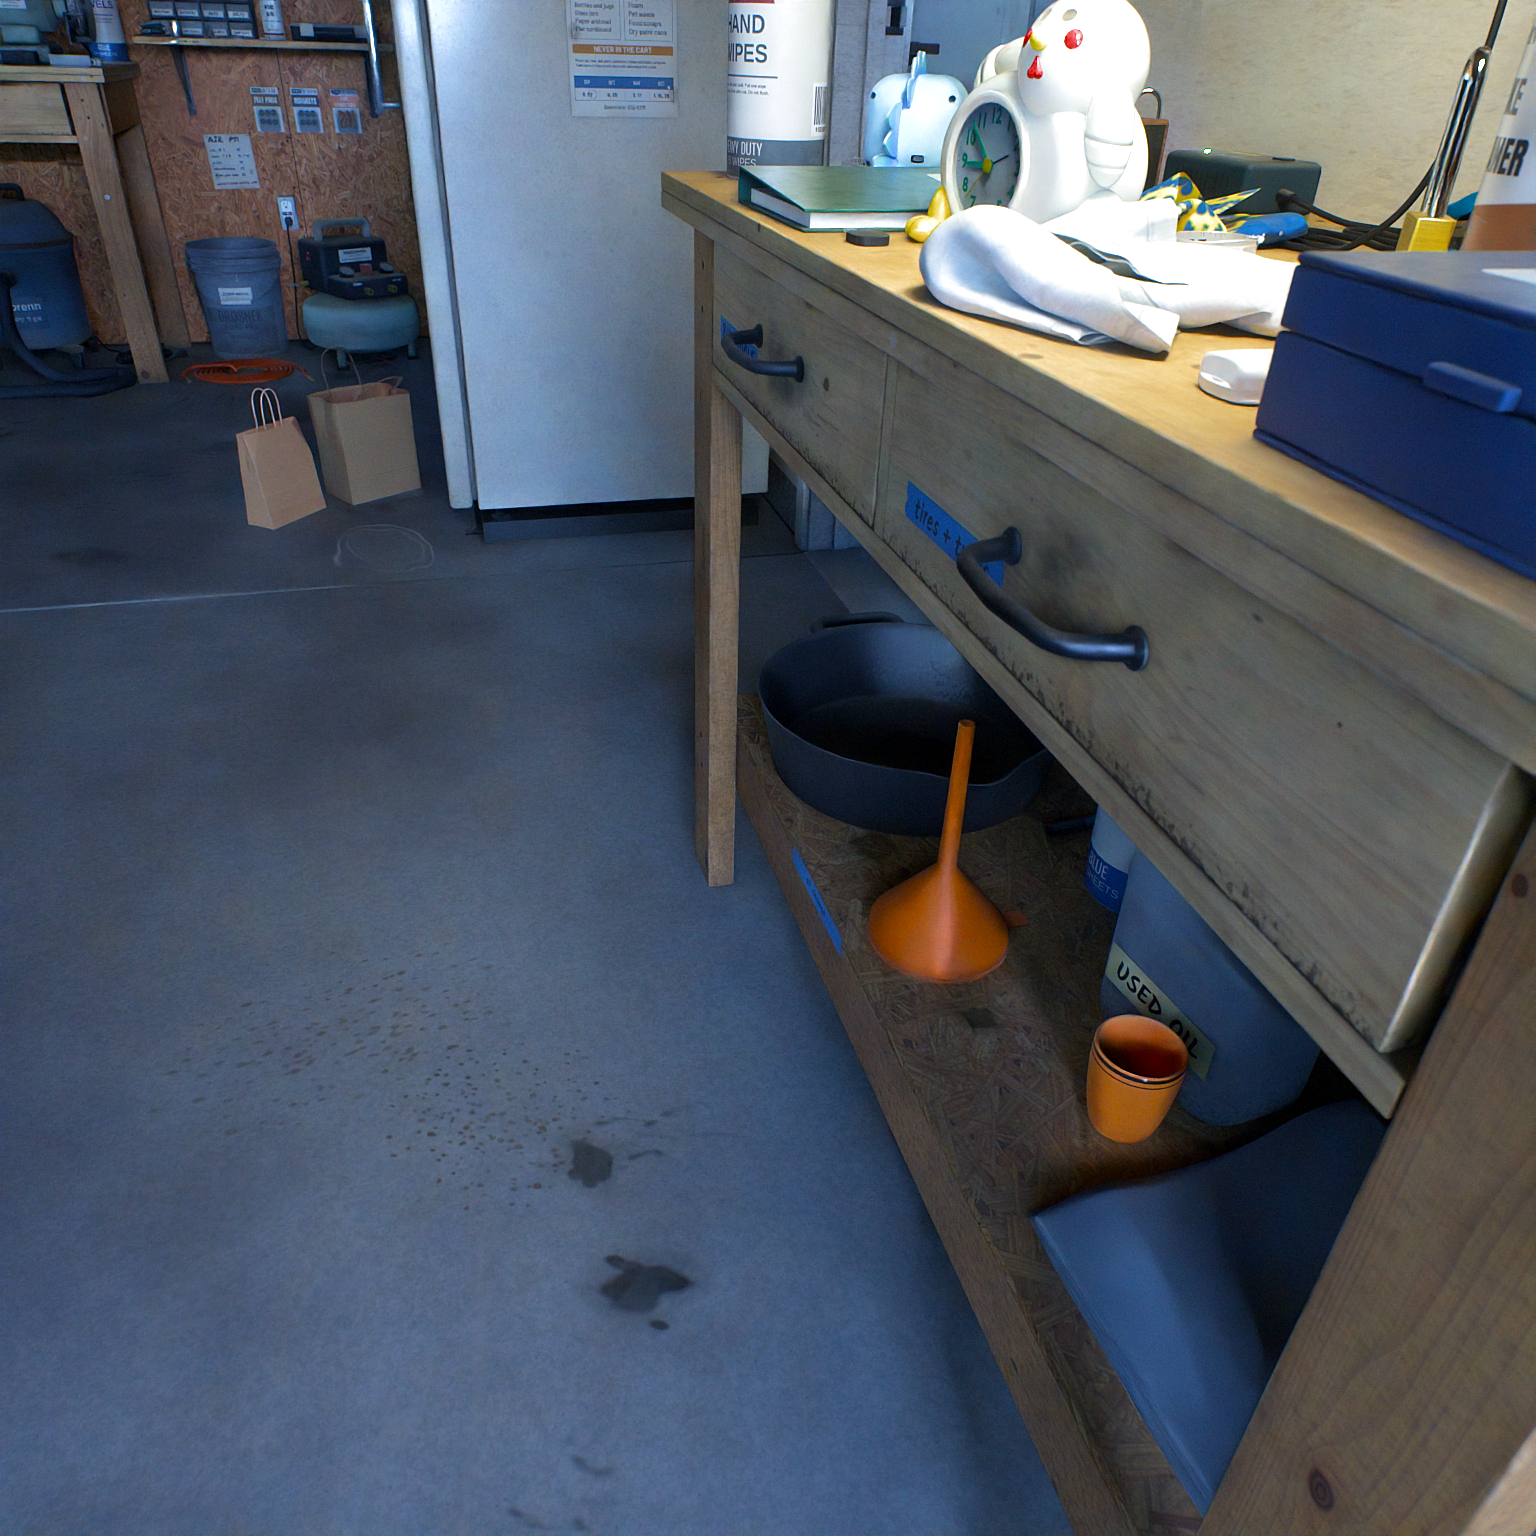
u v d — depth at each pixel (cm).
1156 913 97.3
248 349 413.5
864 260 76.9
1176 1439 73.9
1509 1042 35.4
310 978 146.6
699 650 150.7
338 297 400.1
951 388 61.3
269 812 177.3
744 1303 110.6
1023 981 111.9
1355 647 35.6
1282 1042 92.2
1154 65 128.3
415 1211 118.2
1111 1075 91.5
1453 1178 38.2
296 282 432.3
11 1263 111.9
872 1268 114.2
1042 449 52.7
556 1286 111.5
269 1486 95.5
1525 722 30.2
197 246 410.1
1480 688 31.4
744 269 108.2
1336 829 41.4
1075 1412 76.9
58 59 336.4
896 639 156.1
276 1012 141.4
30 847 168.0
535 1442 99.1
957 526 69.1
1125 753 54.3
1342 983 42.0
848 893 122.7
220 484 302.7
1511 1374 36.8
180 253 417.9
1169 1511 71.5
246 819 175.5
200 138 401.6
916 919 112.1
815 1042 139.8
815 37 111.2
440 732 199.0
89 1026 138.5
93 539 268.1
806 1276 113.3
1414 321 35.3
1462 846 36.1
